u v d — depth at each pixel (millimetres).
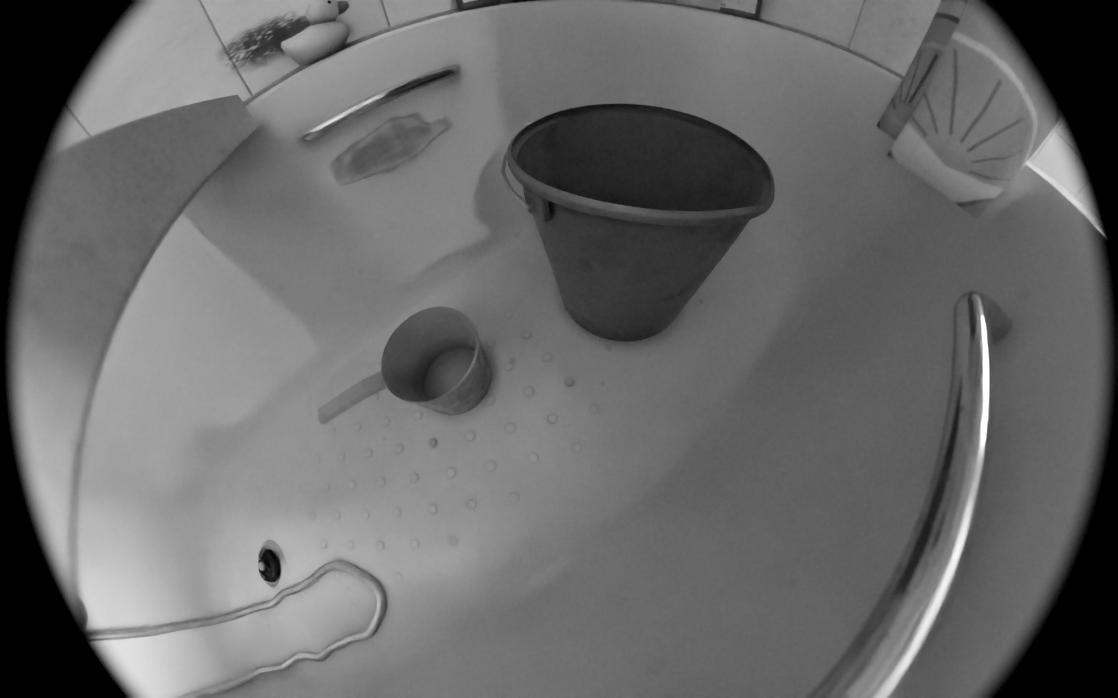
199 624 131
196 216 169
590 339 436
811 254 419
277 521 316
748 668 59
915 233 171
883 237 244
